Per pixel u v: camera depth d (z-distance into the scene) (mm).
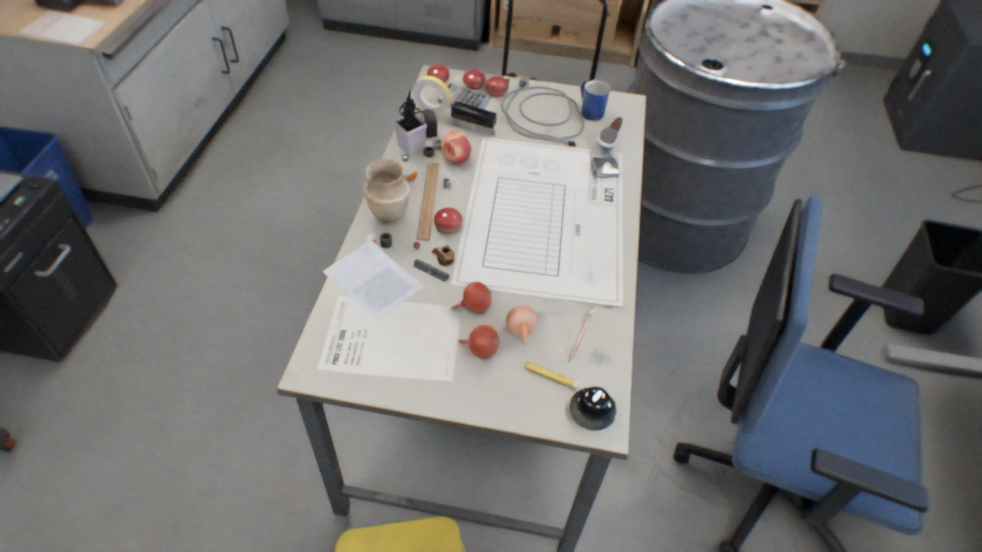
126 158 2586
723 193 2380
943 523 2068
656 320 2535
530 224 1787
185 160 2860
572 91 2203
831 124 3401
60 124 2515
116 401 2223
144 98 2525
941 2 3145
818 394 1799
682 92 2147
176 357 2343
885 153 3261
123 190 2730
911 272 2434
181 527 1965
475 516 1851
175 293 2527
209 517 1986
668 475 2129
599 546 1975
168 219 2779
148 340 2385
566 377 1460
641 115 2130
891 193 3069
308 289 2566
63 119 2493
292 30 3785
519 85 2204
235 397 2249
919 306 1747
